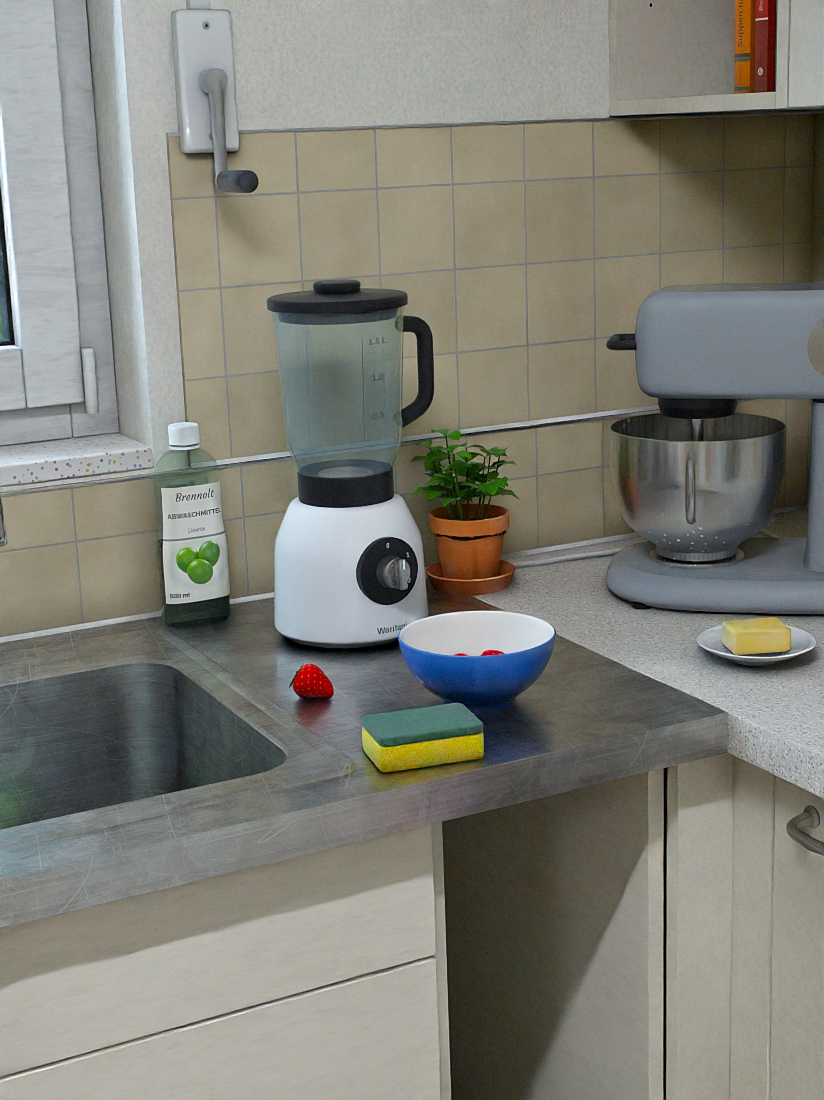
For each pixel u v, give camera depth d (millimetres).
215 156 1815
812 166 2236
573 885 1756
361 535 1749
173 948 1377
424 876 1478
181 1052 1400
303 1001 1446
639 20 2057
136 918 1356
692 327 1841
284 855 1362
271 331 1925
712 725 1545
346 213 1939
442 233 2002
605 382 2151
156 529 1908
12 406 1903
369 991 1475
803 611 1829
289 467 1970
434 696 1622
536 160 2041
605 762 1496
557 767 1472
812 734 1487
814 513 1875
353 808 1383
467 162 1998
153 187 1839
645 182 2120
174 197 1841
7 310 1909
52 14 1838
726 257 2200
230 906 1394
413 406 1830
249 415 1933
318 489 1763
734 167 2178
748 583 1849
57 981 1335
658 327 1854
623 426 1988
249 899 1401
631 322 2152
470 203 2011
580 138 2063
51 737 1733
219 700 1633
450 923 2035
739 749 1542
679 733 1528
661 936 1647
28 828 1337
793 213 2237
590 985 1754
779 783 1561
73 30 1874
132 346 1911
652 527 1892
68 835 1326
